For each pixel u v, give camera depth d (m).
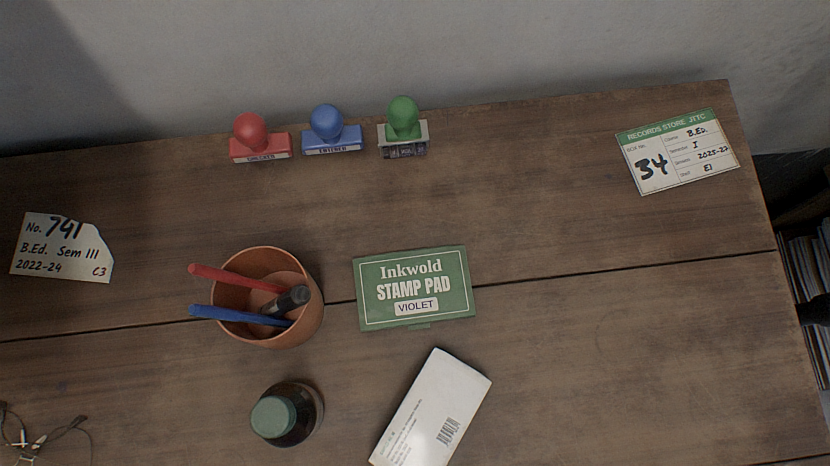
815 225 1.319
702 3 0.548
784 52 0.658
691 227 0.611
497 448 0.553
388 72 0.602
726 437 0.555
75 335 0.581
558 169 0.628
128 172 0.627
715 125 0.641
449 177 0.626
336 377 0.570
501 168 0.629
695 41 0.614
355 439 0.555
